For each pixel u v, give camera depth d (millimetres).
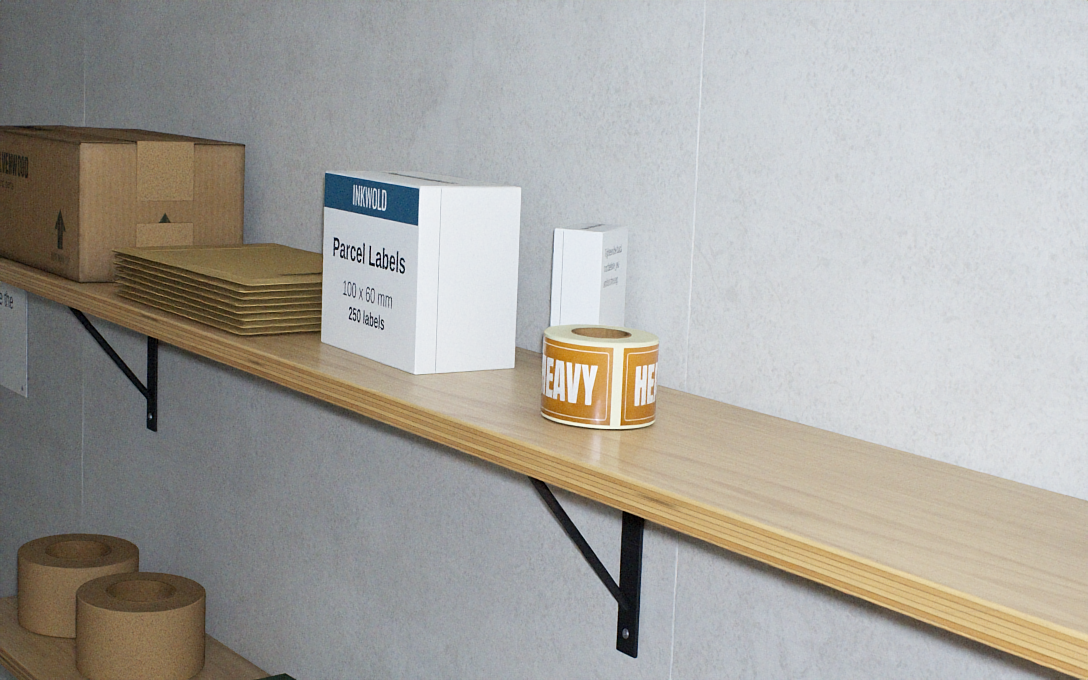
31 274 1828
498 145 1525
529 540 1514
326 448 1797
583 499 1449
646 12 1355
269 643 1921
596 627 1442
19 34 2458
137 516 2199
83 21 2268
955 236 1118
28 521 2518
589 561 1366
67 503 2391
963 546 921
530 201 1490
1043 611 812
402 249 1351
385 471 1704
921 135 1137
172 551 2118
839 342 1205
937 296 1133
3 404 2581
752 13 1260
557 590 1484
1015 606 817
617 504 1048
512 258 1382
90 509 2324
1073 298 1048
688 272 1329
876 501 1011
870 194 1176
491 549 1562
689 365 1333
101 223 1766
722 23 1286
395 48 1654
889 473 1087
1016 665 1095
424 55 1614
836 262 1204
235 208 1859
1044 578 868
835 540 919
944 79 1120
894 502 1011
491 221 1366
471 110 1556
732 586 1305
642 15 1359
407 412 1237
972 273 1109
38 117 2413
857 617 1203
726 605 1311
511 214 1376
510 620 1543
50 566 1988
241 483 1959
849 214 1192
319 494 1814
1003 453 1095
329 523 1799
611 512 1419
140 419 2178
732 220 1287
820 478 1063
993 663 1109
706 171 1308
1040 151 1062
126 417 2213
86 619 1865
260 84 1879
